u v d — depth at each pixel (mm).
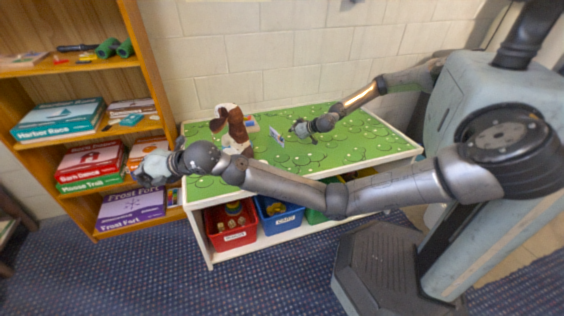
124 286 1169
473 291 1152
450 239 769
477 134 405
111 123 1063
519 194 361
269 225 1252
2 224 1270
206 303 1108
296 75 1471
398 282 937
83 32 1004
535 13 423
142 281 1188
